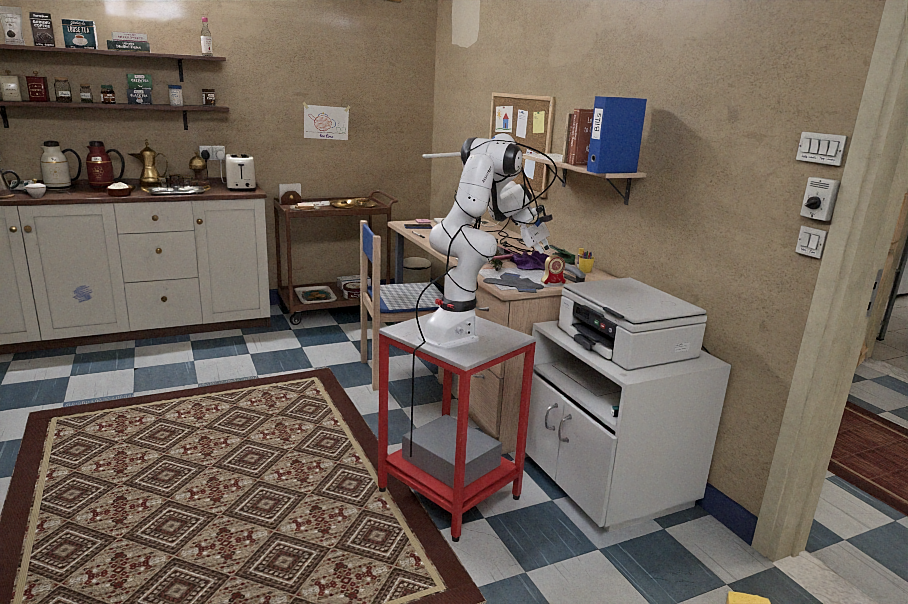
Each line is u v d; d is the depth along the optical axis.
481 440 2.418
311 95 4.134
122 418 2.926
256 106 4.017
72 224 3.411
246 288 3.913
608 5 2.731
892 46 1.703
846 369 2.011
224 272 3.827
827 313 1.947
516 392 2.718
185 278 3.740
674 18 2.403
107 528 2.228
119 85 3.675
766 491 2.216
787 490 2.148
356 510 2.385
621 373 2.181
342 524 2.307
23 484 2.434
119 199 3.447
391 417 3.057
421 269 4.444
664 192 2.538
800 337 2.052
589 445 2.290
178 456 2.661
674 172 2.479
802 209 1.967
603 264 2.936
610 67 2.759
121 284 3.601
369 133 4.372
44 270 3.425
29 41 3.438
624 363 2.199
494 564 2.155
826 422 2.082
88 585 1.981
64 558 2.084
